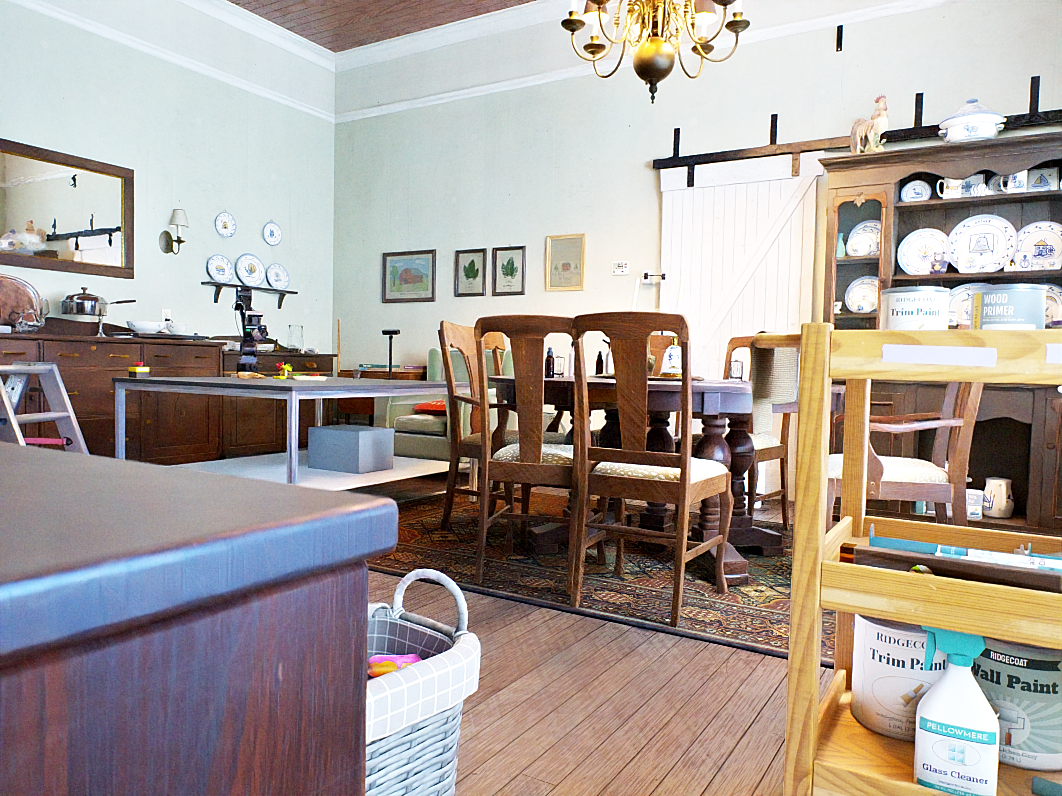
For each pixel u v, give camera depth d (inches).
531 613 99.70
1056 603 38.87
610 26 212.01
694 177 197.48
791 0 187.13
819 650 45.52
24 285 183.91
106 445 182.44
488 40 232.85
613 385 107.63
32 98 184.17
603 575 117.36
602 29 124.61
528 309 228.07
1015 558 45.43
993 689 48.78
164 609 8.49
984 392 150.31
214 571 9.00
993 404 149.59
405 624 58.74
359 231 261.99
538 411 109.86
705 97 198.77
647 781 60.03
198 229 223.51
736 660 85.28
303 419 236.50
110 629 8.00
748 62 192.86
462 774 60.43
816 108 184.81
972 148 153.15
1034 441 146.32
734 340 161.59
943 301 51.57
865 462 58.43
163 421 194.78
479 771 60.93
